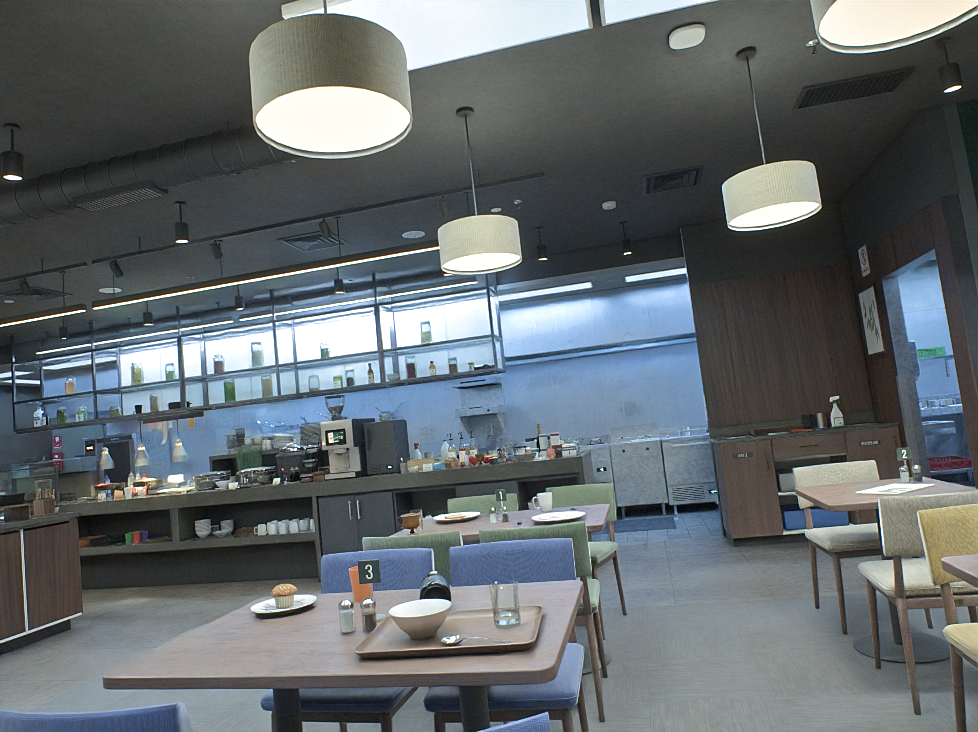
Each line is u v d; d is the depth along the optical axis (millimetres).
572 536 2740
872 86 3910
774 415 6206
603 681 3108
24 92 3033
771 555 5249
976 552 2093
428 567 2459
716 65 3498
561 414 9004
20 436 10324
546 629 1584
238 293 6751
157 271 6129
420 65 3115
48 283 6106
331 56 1677
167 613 5483
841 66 3636
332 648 1611
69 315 7428
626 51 3276
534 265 7101
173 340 8056
